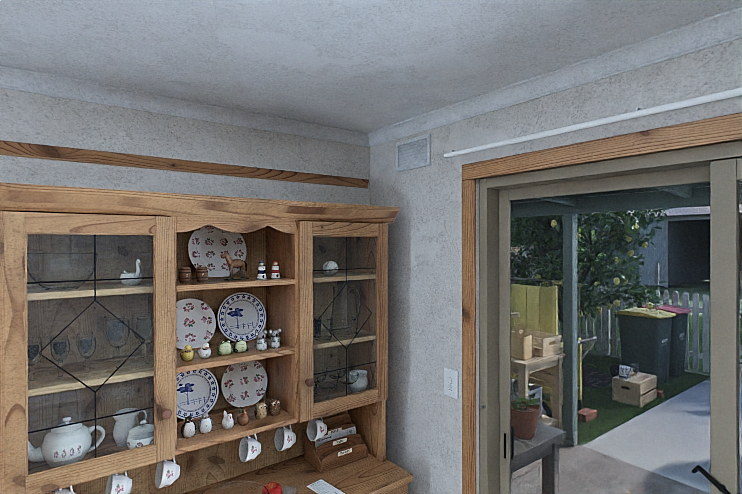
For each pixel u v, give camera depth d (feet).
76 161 5.084
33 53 4.280
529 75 4.865
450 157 6.137
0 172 4.700
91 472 4.269
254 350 5.551
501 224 5.833
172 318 4.705
